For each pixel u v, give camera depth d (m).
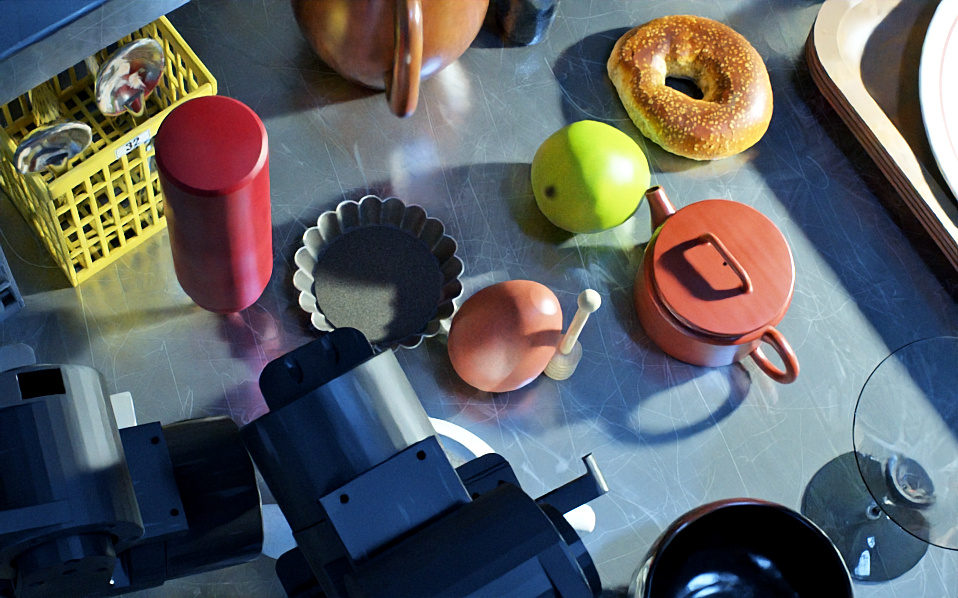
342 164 1.057
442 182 1.059
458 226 1.049
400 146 1.065
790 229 1.070
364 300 1.024
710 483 1.005
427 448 0.583
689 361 1.025
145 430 0.666
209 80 0.919
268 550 0.919
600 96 1.091
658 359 1.030
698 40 1.082
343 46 1.001
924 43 1.077
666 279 0.990
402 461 0.580
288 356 0.681
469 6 0.996
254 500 0.679
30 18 0.559
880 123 1.060
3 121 1.046
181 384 0.996
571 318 1.035
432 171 1.061
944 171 1.044
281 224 1.039
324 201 1.047
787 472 1.012
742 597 0.964
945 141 1.053
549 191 1.007
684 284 0.989
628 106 1.079
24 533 0.577
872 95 1.084
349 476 0.584
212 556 0.681
